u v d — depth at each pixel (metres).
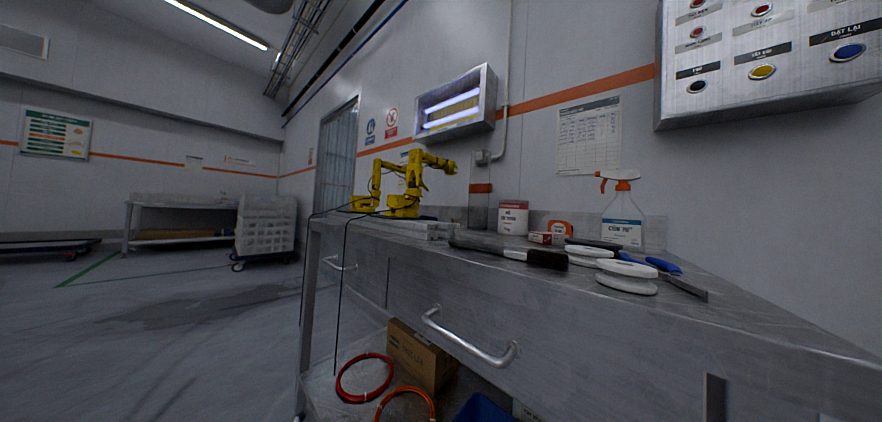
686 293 0.218
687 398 0.167
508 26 0.978
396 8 1.578
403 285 0.418
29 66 2.454
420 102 1.265
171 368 1.065
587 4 0.790
